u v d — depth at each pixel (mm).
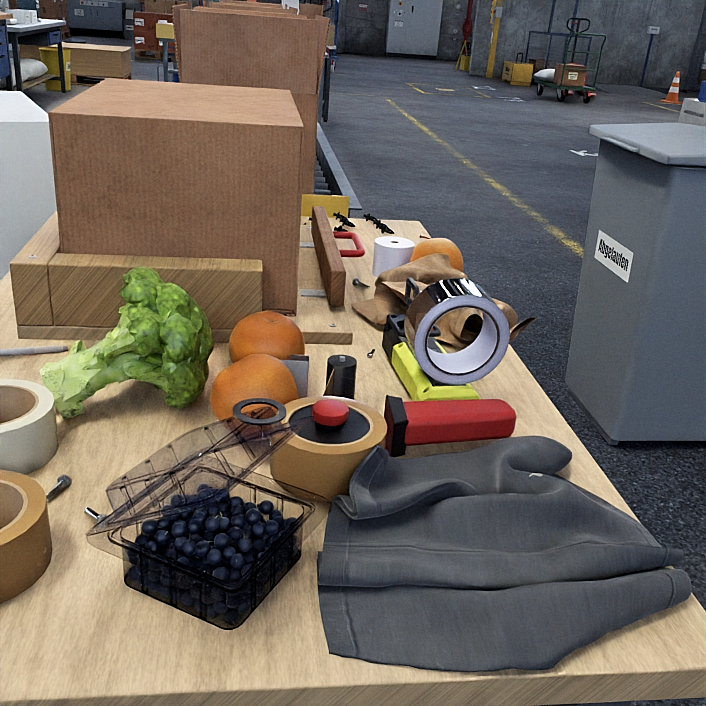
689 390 2291
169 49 13680
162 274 940
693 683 550
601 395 2407
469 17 19133
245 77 1650
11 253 2617
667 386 2274
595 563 602
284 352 840
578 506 657
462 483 681
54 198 2615
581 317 2543
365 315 1091
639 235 2145
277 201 971
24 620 539
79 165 924
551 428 846
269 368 741
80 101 991
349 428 705
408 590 580
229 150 938
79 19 17783
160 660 516
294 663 522
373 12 19091
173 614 554
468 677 522
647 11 15648
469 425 769
